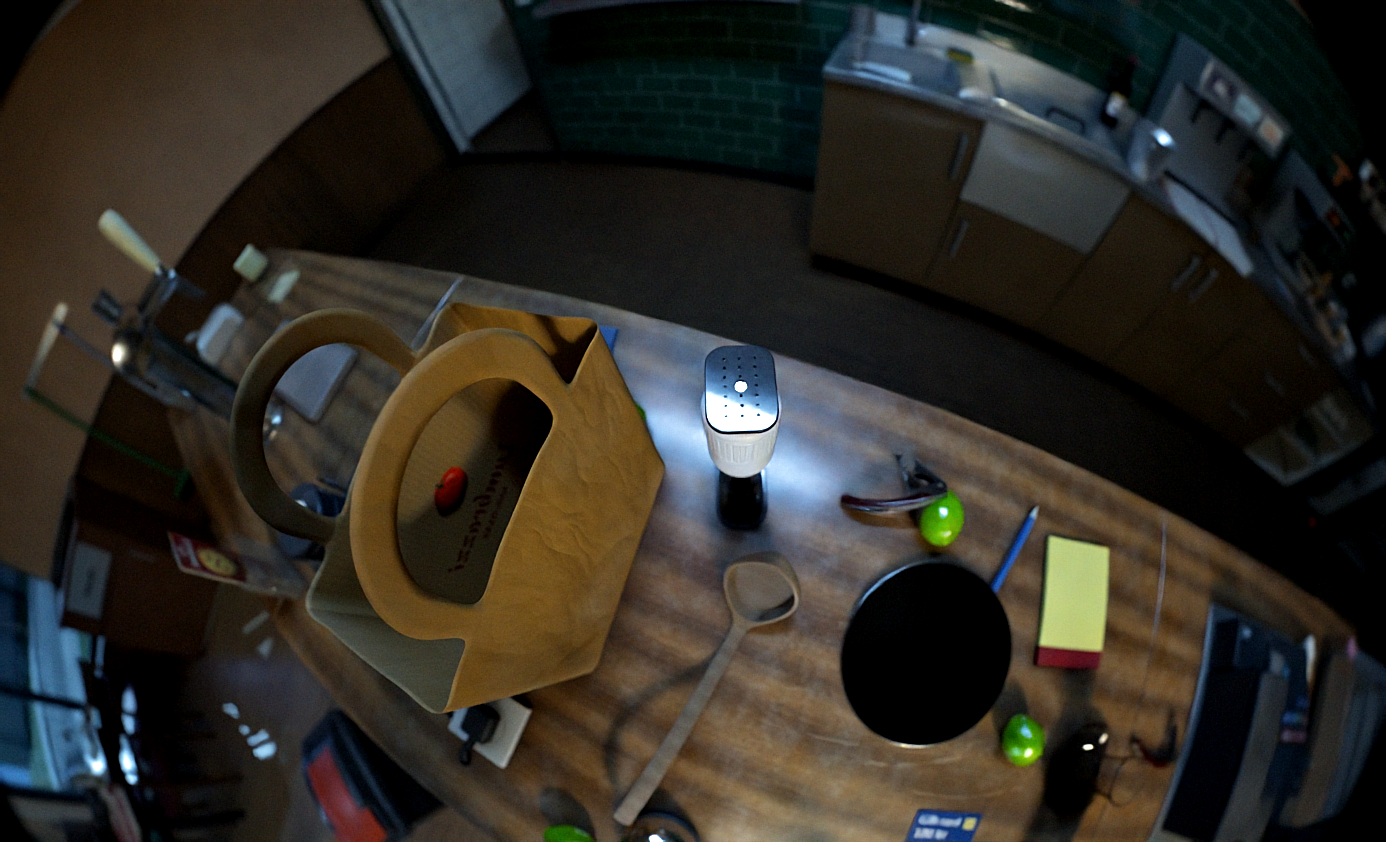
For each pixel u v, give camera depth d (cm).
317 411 60.9
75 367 71.8
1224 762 14.3
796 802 33.6
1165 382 109.0
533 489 23.4
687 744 37.7
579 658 36.4
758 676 39.6
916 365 150.4
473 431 36.2
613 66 165.4
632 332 58.0
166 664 134.9
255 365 16.1
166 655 136.1
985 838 27.3
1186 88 41.8
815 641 40.1
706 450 49.9
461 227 227.5
